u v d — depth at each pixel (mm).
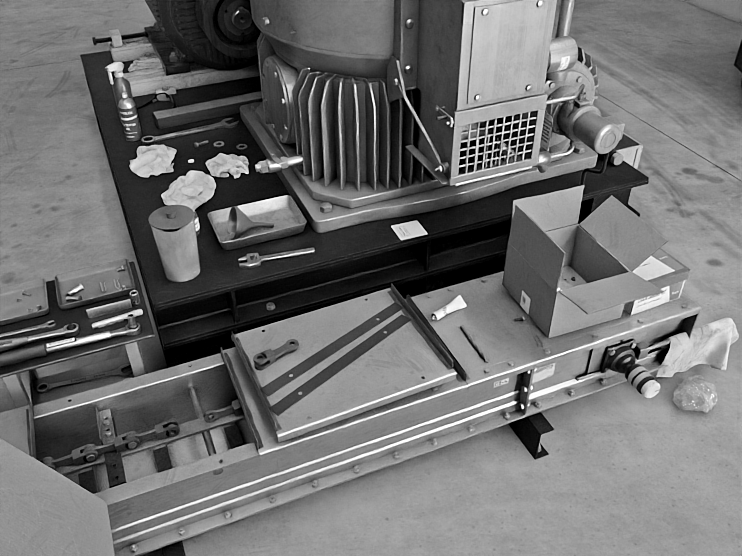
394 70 2226
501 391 2114
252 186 2705
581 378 2220
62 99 4337
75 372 2334
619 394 2432
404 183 2549
